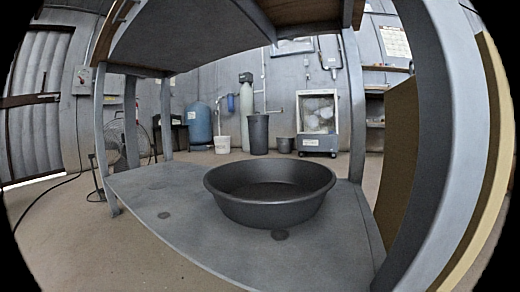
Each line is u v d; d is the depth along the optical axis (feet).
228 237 0.804
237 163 1.590
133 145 2.483
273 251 0.681
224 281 1.034
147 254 1.193
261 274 0.530
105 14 3.274
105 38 0.991
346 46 1.306
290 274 0.516
